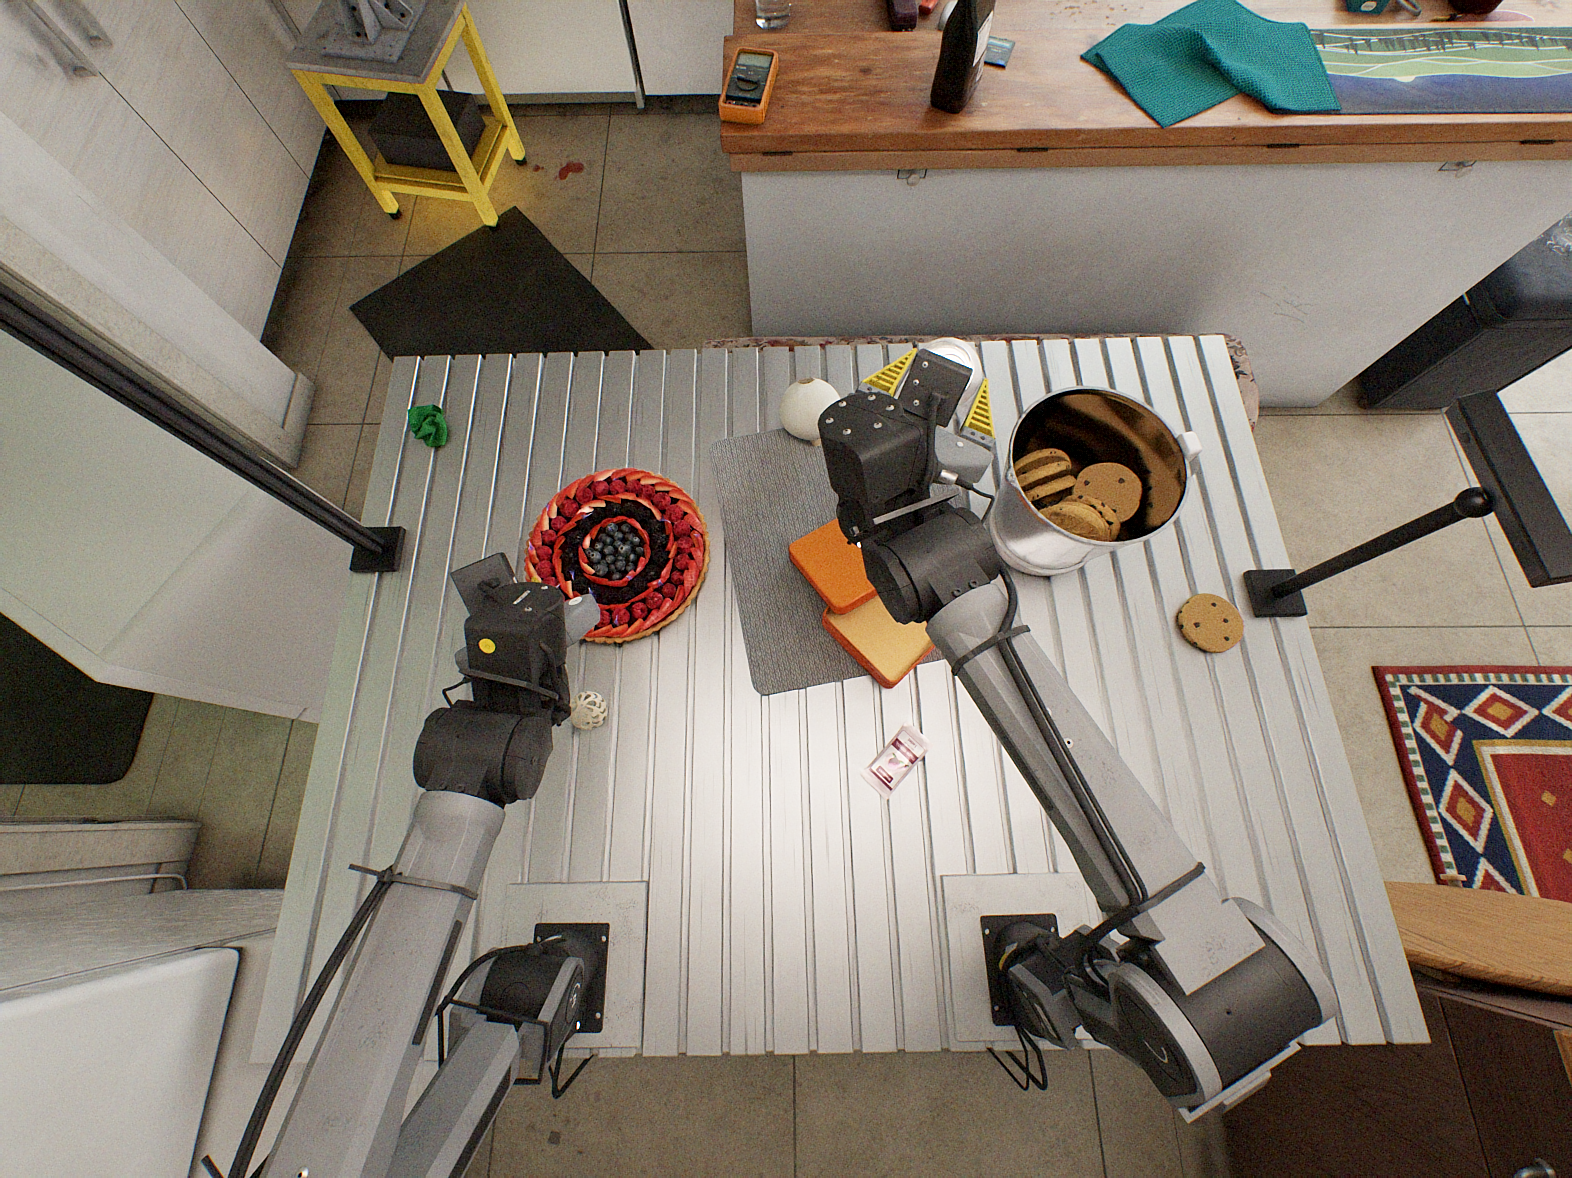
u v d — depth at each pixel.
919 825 0.763
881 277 1.403
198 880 1.495
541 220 2.128
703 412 0.951
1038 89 1.102
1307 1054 1.061
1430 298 1.462
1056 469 0.739
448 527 0.897
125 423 0.999
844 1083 1.350
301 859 0.761
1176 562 0.865
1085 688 0.812
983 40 1.011
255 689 1.108
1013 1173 1.297
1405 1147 0.893
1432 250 1.337
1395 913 1.067
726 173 2.183
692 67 2.099
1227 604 0.829
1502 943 0.933
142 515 0.947
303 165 2.049
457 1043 0.516
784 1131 1.325
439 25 1.728
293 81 2.009
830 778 0.782
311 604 1.129
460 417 0.954
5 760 1.583
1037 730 0.384
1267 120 1.071
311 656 1.184
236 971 0.808
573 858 0.757
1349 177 1.183
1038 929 0.663
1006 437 0.930
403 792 0.784
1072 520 0.704
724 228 2.105
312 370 1.949
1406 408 1.851
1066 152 1.108
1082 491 0.769
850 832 0.763
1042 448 0.814
